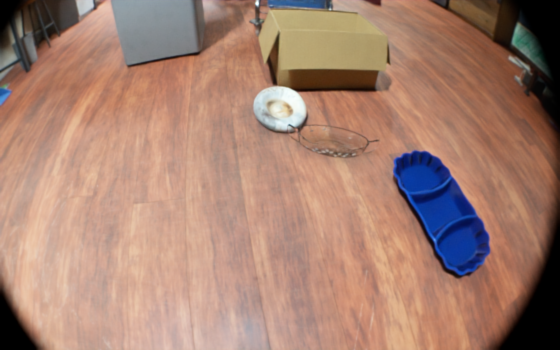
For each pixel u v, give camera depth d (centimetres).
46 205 52.8
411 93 86.2
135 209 54.1
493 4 154.3
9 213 49.3
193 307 40.8
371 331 37.2
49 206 52.7
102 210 53.4
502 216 50.2
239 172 61.5
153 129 71.9
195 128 71.8
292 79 81.4
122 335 35.2
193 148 66.6
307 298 42.3
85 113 79.2
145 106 79.7
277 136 69.5
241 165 62.9
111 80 93.8
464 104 84.6
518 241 44.3
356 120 74.4
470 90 93.4
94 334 34.0
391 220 52.5
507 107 88.0
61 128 74.3
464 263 42.7
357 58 74.0
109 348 32.8
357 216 53.5
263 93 74.5
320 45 71.3
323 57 73.2
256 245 49.5
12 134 74.3
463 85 95.7
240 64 96.2
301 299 42.2
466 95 89.8
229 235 50.9
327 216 53.7
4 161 63.6
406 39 126.4
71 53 126.7
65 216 51.3
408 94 85.6
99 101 83.7
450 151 66.5
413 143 68.4
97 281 41.8
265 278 45.0
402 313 38.7
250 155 65.0
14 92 103.0
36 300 35.2
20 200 52.9
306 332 38.0
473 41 154.3
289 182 59.6
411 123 74.4
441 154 65.7
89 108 81.2
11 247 42.4
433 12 201.2
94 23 171.8
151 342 35.3
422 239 48.8
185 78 90.3
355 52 73.0
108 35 138.2
